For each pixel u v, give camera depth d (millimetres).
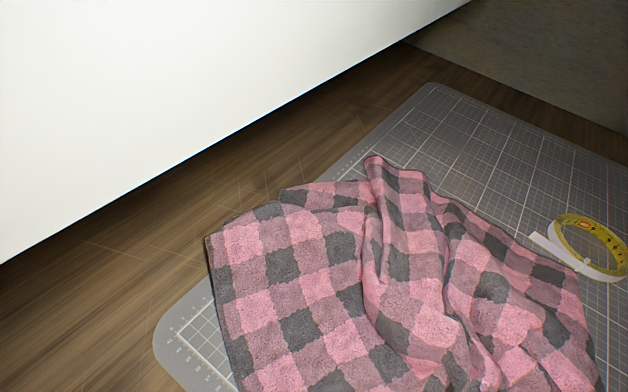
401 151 431
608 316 305
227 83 52
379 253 270
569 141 530
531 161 469
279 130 422
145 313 241
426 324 213
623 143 563
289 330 243
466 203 382
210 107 52
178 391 211
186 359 222
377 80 569
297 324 247
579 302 284
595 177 468
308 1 58
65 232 274
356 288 277
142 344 226
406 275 265
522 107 594
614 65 693
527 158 473
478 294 253
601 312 307
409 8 101
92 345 221
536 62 771
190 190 329
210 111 52
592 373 218
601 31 676
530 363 224
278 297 255
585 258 329
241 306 242
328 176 374
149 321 237
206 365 222
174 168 346
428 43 889
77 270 254
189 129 50
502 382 224
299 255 265
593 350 257
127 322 234
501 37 784
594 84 731
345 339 244
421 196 331
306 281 266
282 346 234
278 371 223
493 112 555
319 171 381
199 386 213
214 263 240
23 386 199
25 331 219
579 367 214
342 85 535
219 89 51
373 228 276
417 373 236
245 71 54
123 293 248
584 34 694
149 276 260
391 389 219
